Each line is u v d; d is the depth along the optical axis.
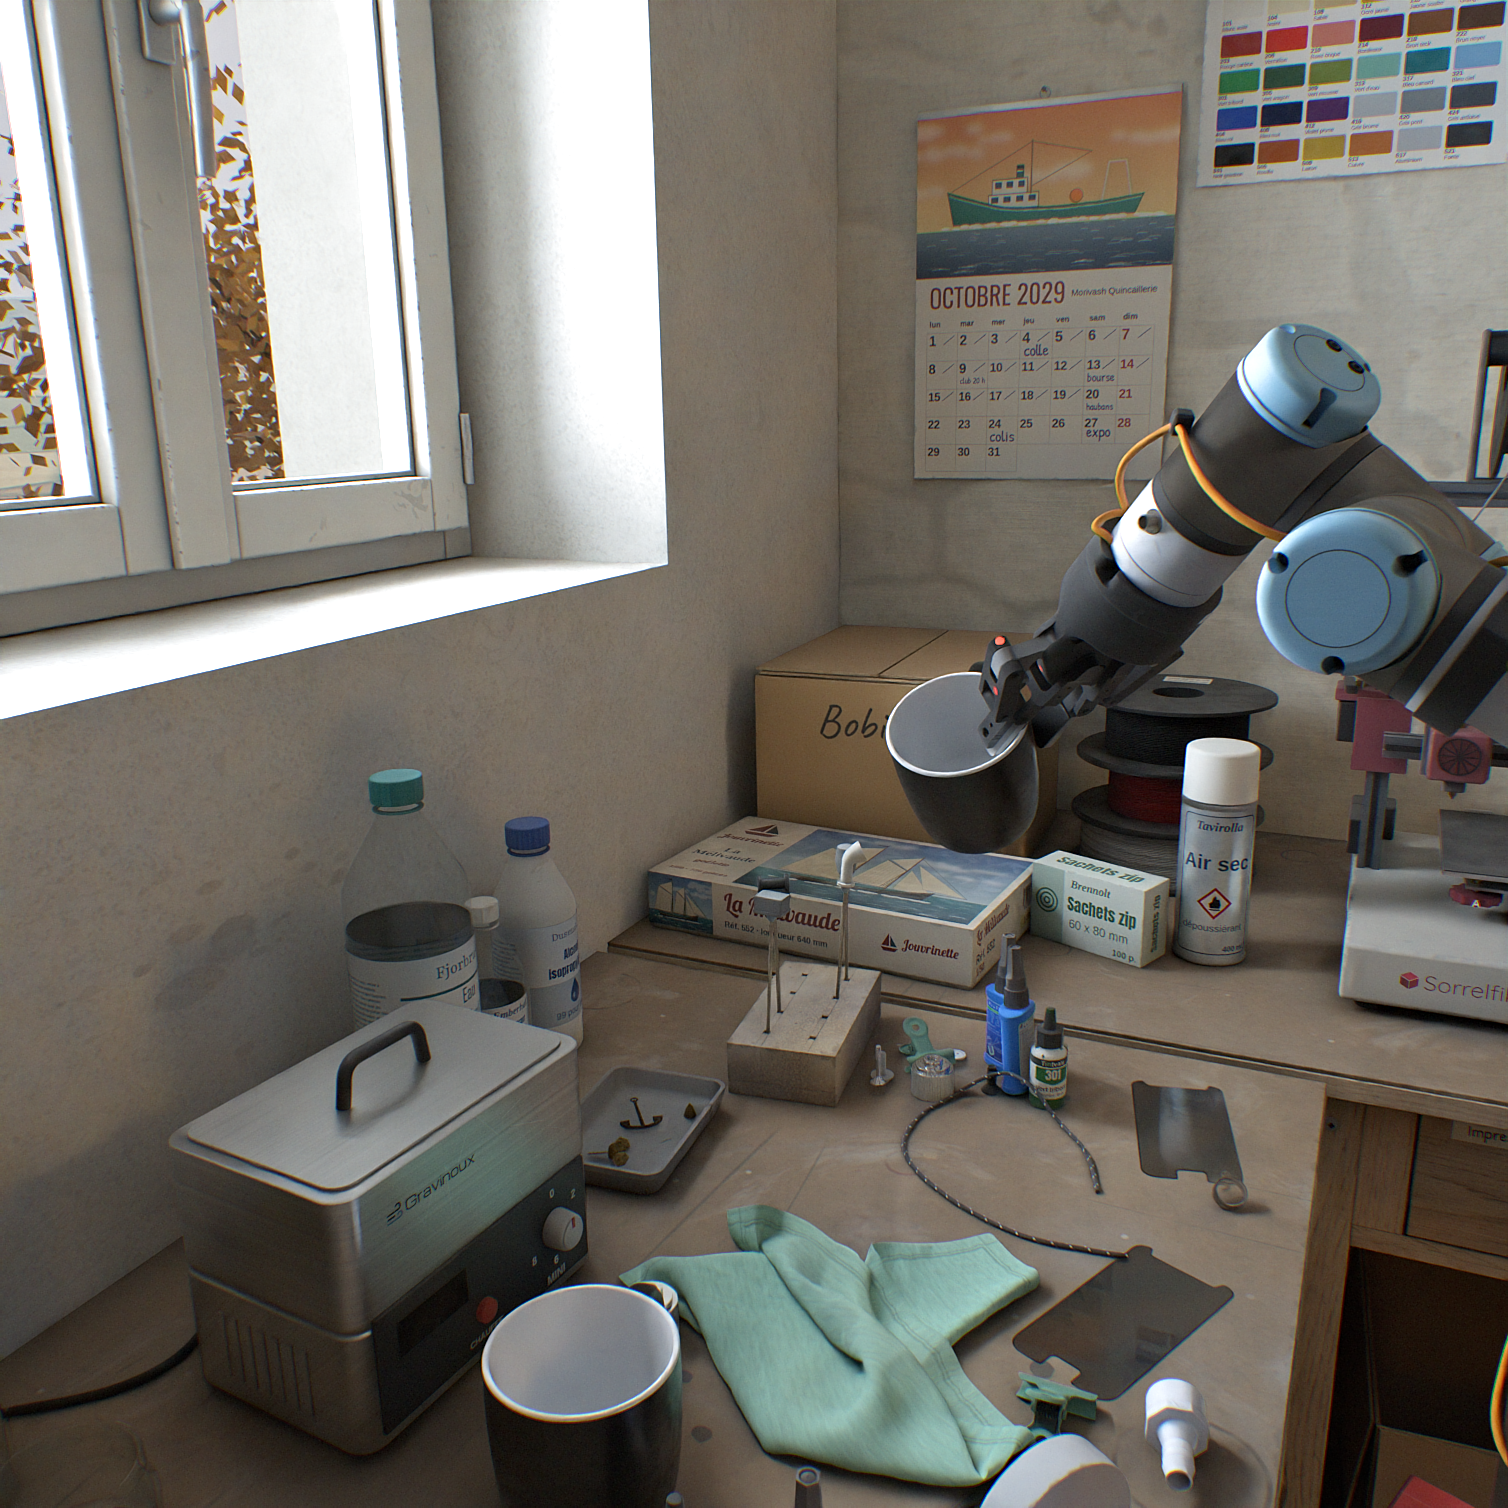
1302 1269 0.785
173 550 1.040
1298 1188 0.865
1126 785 1.409
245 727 0.849
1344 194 1.390
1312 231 1.411
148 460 1.016
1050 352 1.548
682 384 1.317
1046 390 1.561
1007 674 0.735
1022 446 1.588
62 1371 0.720
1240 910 1.196
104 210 0.962
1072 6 1.459
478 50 1.281
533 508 1.380
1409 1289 1.414
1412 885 1.222
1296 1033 1.076
